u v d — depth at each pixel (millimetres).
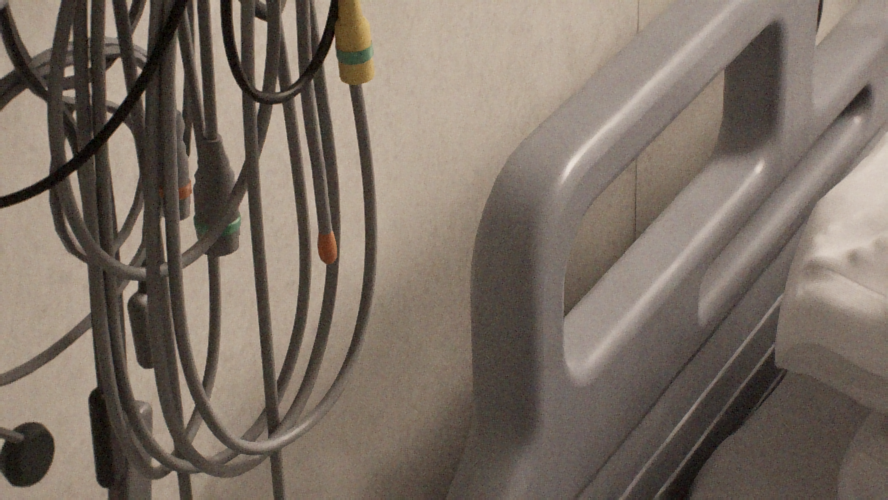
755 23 1588
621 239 1962
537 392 1403
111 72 1239
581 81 1805
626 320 1521
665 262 1579
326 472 1577
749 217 1679
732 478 1619
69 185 735
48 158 1207
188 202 758
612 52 1847
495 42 1651
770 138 1694
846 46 1857
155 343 765
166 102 726
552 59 1746
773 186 1709
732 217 1645
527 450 1419
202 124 851
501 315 1378
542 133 1401
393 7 1503
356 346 866
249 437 875
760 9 1590
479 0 1612
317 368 865
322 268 1502
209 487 1440
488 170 1692
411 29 1532
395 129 1546
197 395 783
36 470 839
